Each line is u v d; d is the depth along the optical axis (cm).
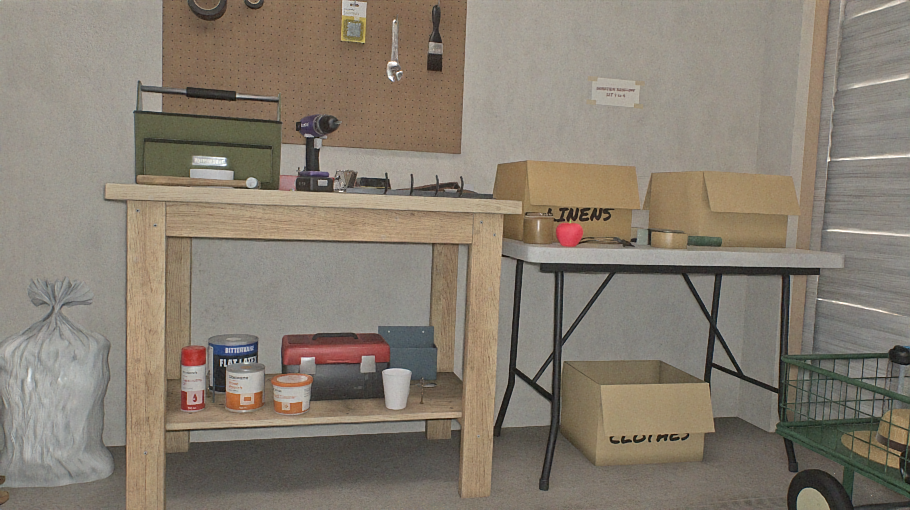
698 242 219.2
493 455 233.7
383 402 206.2
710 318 244.2
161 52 221.1
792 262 216.2
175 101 221.1
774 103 271.4
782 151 266.5
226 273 232.2
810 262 217.9
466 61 246.8
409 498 197.6
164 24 218.3
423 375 233.4
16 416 189.2
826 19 260.5
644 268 209.5
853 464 163.0
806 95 261.2
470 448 198.1
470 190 212.8
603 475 220.4
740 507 200.9
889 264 235.2
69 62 214.7
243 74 225.6
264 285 235.7
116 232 222.4
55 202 217.1
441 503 195.2
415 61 239.6
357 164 240.2
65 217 218.2
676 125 270.5
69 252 219.4
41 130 214.4
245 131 198.4
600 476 219.5
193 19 220.3
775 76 271.1
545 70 254.7
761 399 275.2
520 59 251.9
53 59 213.5
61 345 195.1
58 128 215.5
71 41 214.3
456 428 258.1
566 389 253.9
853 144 253.8
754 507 201.3
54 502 185.9
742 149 279.1
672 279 276.1
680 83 269.3
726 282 282.6
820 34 260.4
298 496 195.8
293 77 229.7
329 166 237.8
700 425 229.3
